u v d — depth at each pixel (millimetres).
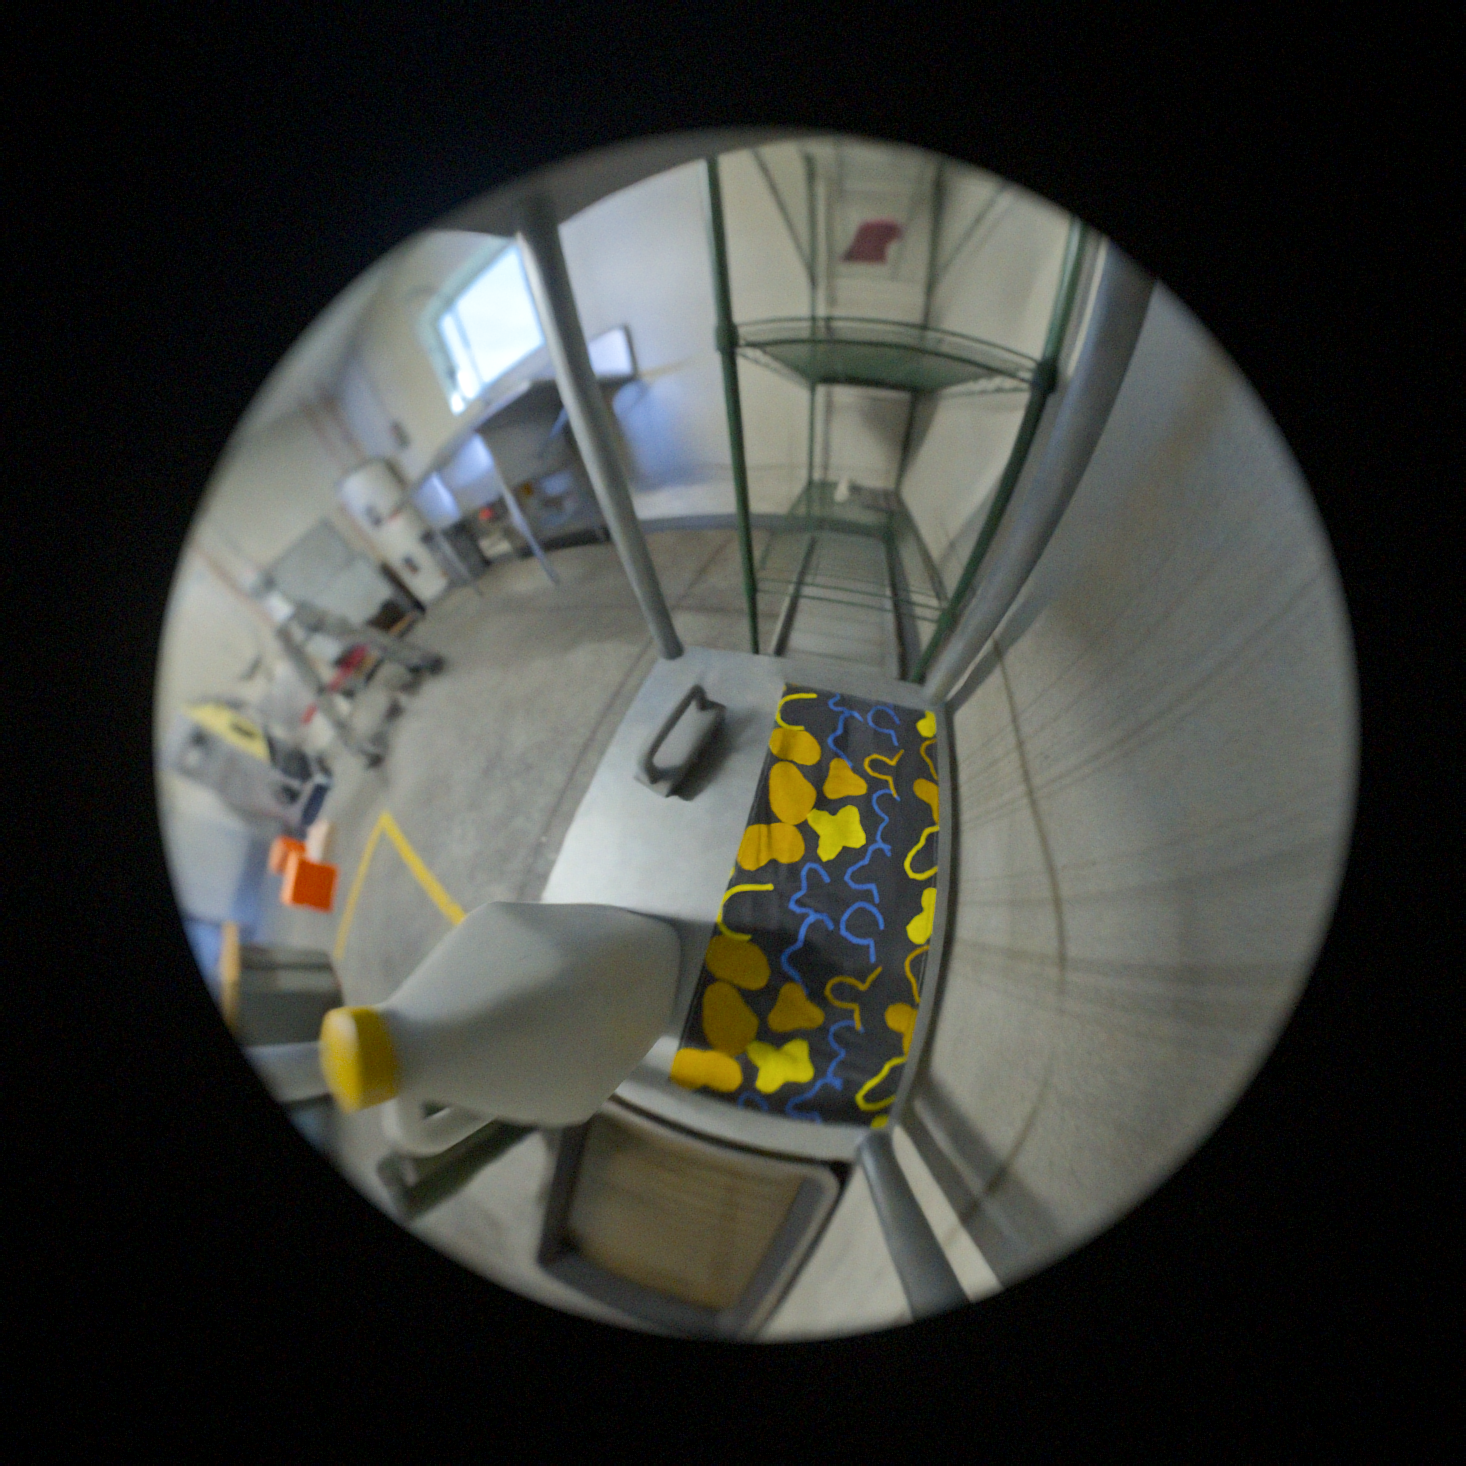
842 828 329
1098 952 92
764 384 702
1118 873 102
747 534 428
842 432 821
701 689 356
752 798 358
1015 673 282
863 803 343
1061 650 200
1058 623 202
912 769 360
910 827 321
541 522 1349
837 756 379
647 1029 162
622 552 315
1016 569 198
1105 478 99
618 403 797
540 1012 88
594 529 1379
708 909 291
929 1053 204
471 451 556
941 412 442
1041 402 119
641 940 199
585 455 200
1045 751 215
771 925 277
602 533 1427
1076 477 103
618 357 575
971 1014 184
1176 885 55
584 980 118
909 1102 174
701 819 347
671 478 1158
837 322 427
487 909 137
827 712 417
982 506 342
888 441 796
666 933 247
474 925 115
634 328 482
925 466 627
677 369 664
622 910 275
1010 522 270
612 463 219
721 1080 183
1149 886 74
